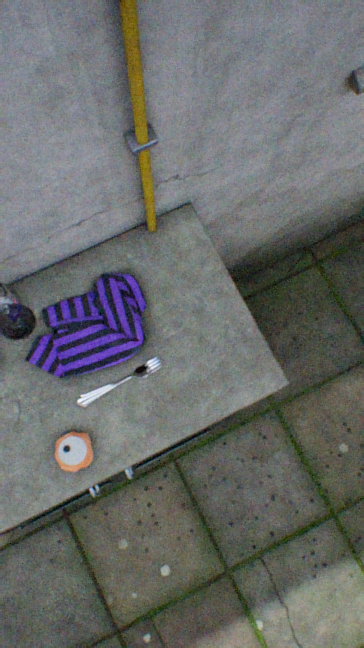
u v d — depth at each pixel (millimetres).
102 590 1926
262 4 835
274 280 2186
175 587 1931
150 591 1927
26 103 793
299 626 1906
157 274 1279
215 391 1219
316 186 1644
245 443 2042
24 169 926
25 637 1889
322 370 2106
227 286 1274
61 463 1152
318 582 1939
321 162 1497
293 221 1838
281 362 2112
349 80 1164
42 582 1929
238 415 2065
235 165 1272
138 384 1221
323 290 2178
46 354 1229
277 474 2018
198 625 1904
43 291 1267
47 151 911
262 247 1936
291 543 1966
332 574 1945
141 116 887
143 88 834
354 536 1974
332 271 2196
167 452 1800
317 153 1431
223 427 2055
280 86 1065
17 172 924
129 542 1962
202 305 1264
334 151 1472
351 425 2061
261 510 1990
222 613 1914
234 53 910
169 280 1276
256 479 2014
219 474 2016
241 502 1995
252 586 1934
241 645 1891
